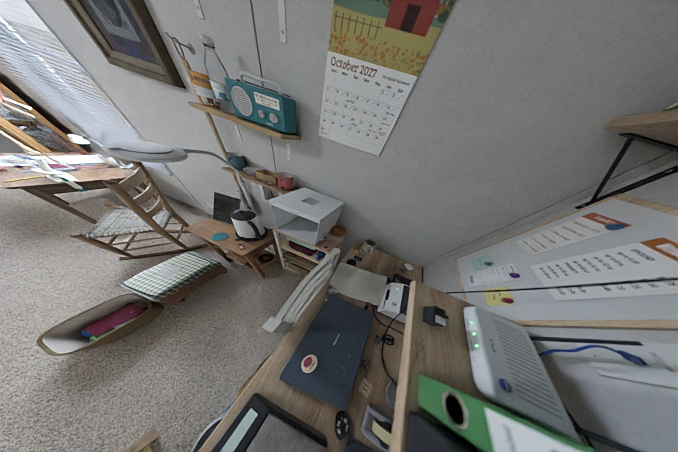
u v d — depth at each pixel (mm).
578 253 345
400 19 307
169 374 746
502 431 119
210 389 744
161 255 1174
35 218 1155
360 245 937
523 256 447
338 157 593
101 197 1465
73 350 668
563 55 276
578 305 295
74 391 645
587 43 260
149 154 410
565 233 391
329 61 392
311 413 373
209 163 943
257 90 441
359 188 670
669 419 183
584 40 259
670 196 291
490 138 395
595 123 319
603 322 259
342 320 542
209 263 991
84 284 929
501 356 235
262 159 751
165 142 943
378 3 302
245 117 522
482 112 365
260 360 869
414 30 311
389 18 311
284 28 377
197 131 767
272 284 1235
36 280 884
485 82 330
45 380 647
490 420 128
